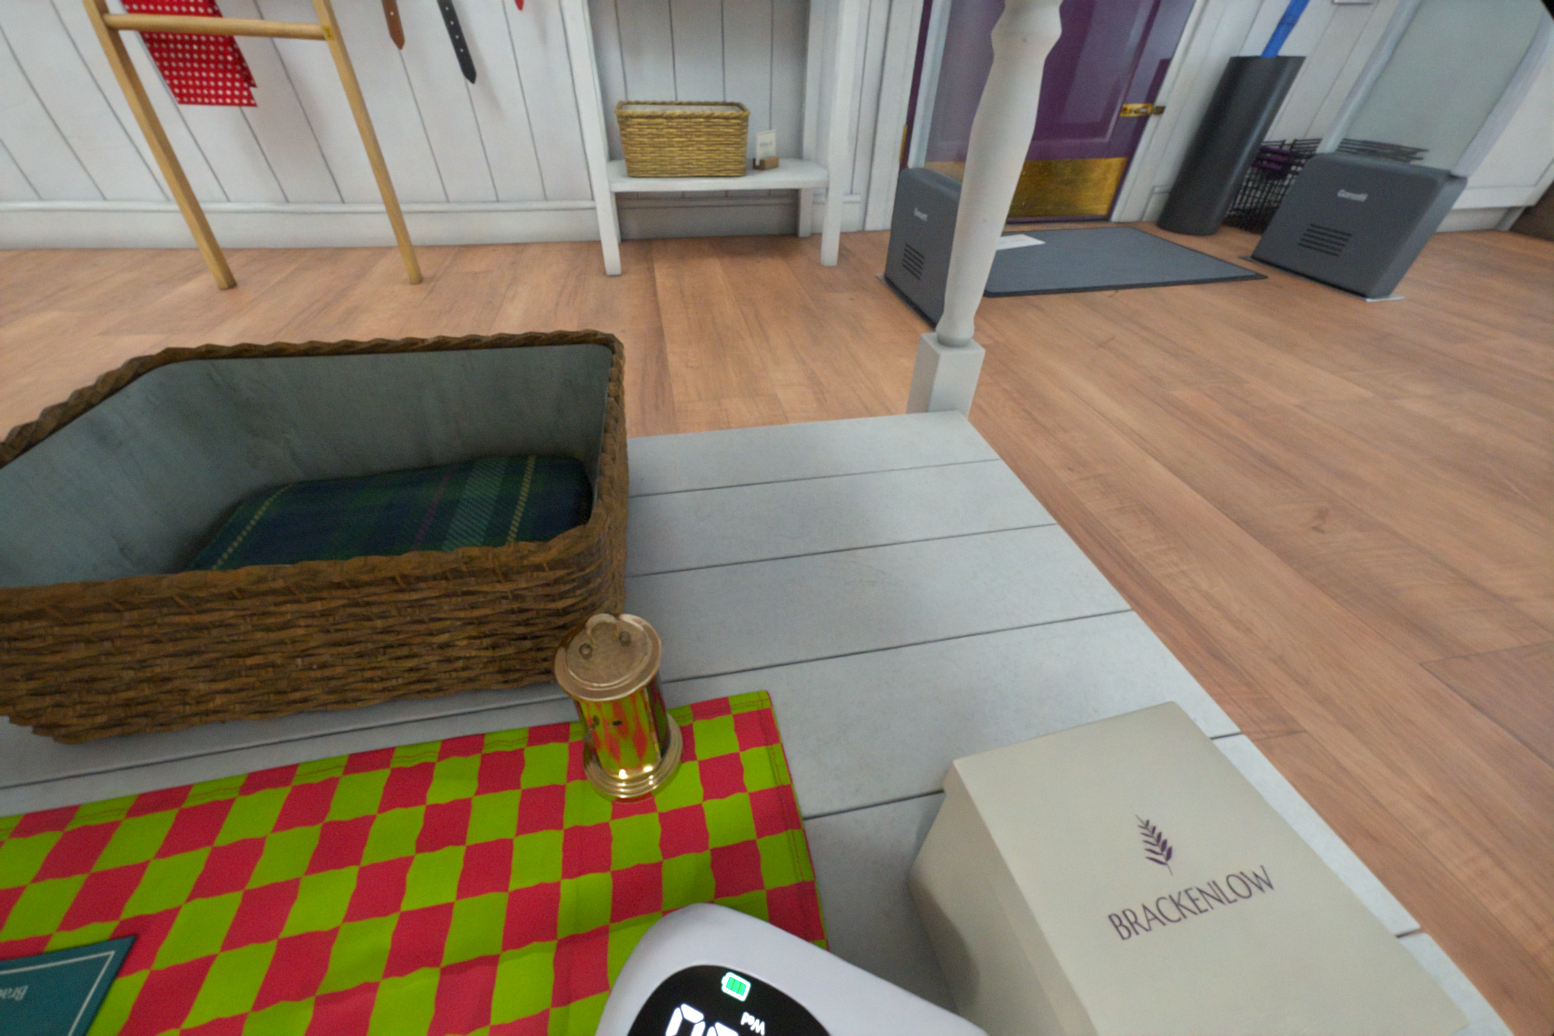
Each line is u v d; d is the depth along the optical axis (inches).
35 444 14.40
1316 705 23.71
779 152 70.97
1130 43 71.29
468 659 13.74
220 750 13.68
